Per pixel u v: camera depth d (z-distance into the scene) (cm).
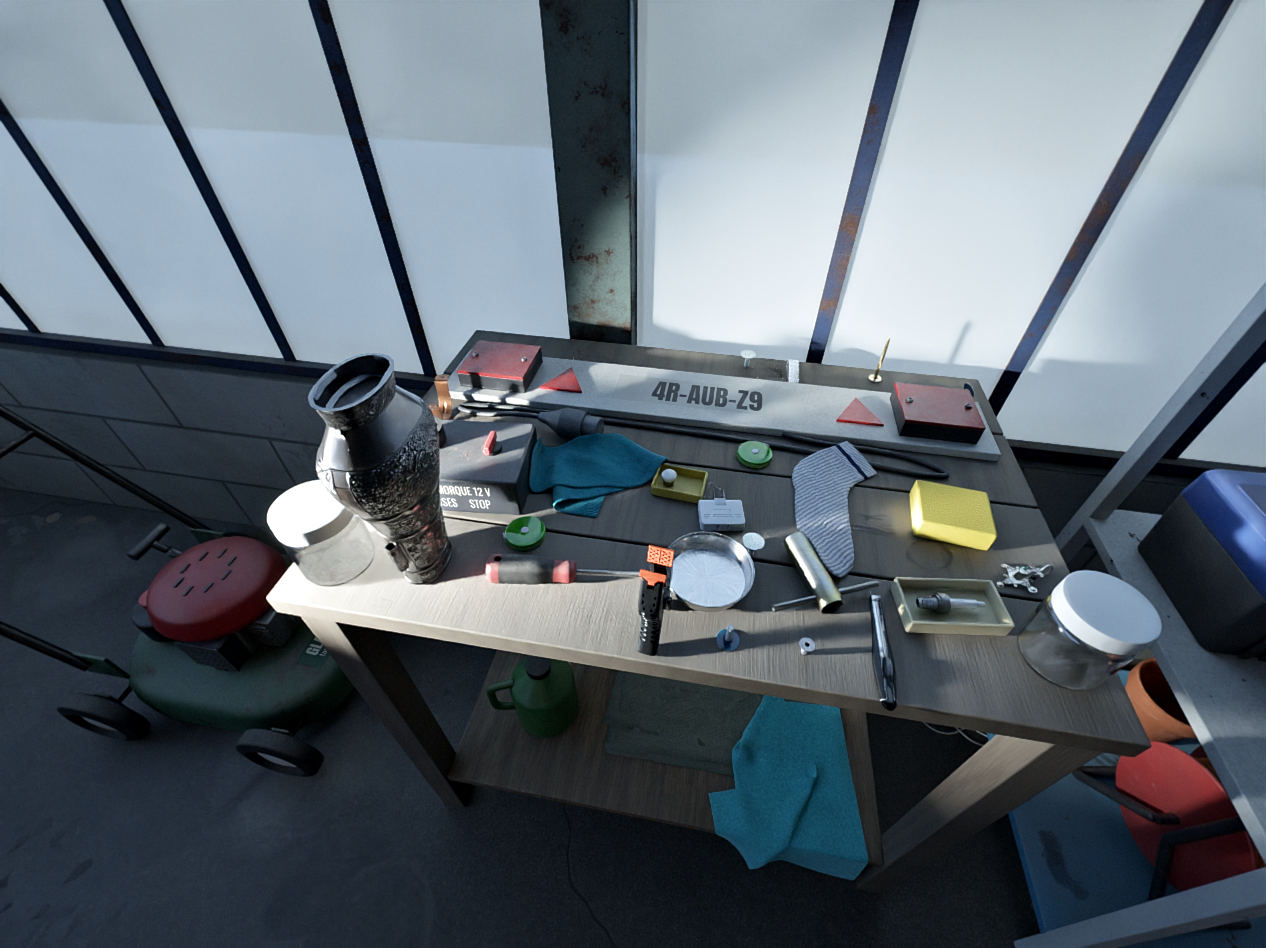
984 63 72.8
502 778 105.6
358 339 121.9
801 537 65.7
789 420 84.6
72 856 110.9
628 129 81.2
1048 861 101.9
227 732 128.6
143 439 153.0
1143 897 98.1
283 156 97.1
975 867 111.0
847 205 86.3
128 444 155.8
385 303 114.3
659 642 58.9
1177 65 69.2
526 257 102.1
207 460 154.5
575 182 87.5
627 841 113.7
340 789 120.2
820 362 105.5
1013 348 98.0
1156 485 107.0
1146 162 76.9
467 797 118.3
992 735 118.2
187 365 132.3
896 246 89.9
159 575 120.0
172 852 111.6
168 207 107.8
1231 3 64.8
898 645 58.9
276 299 118.3
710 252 95.7
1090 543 119.8
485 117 87.4
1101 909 96.8
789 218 89.8
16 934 102.1
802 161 84.0
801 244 92.2
